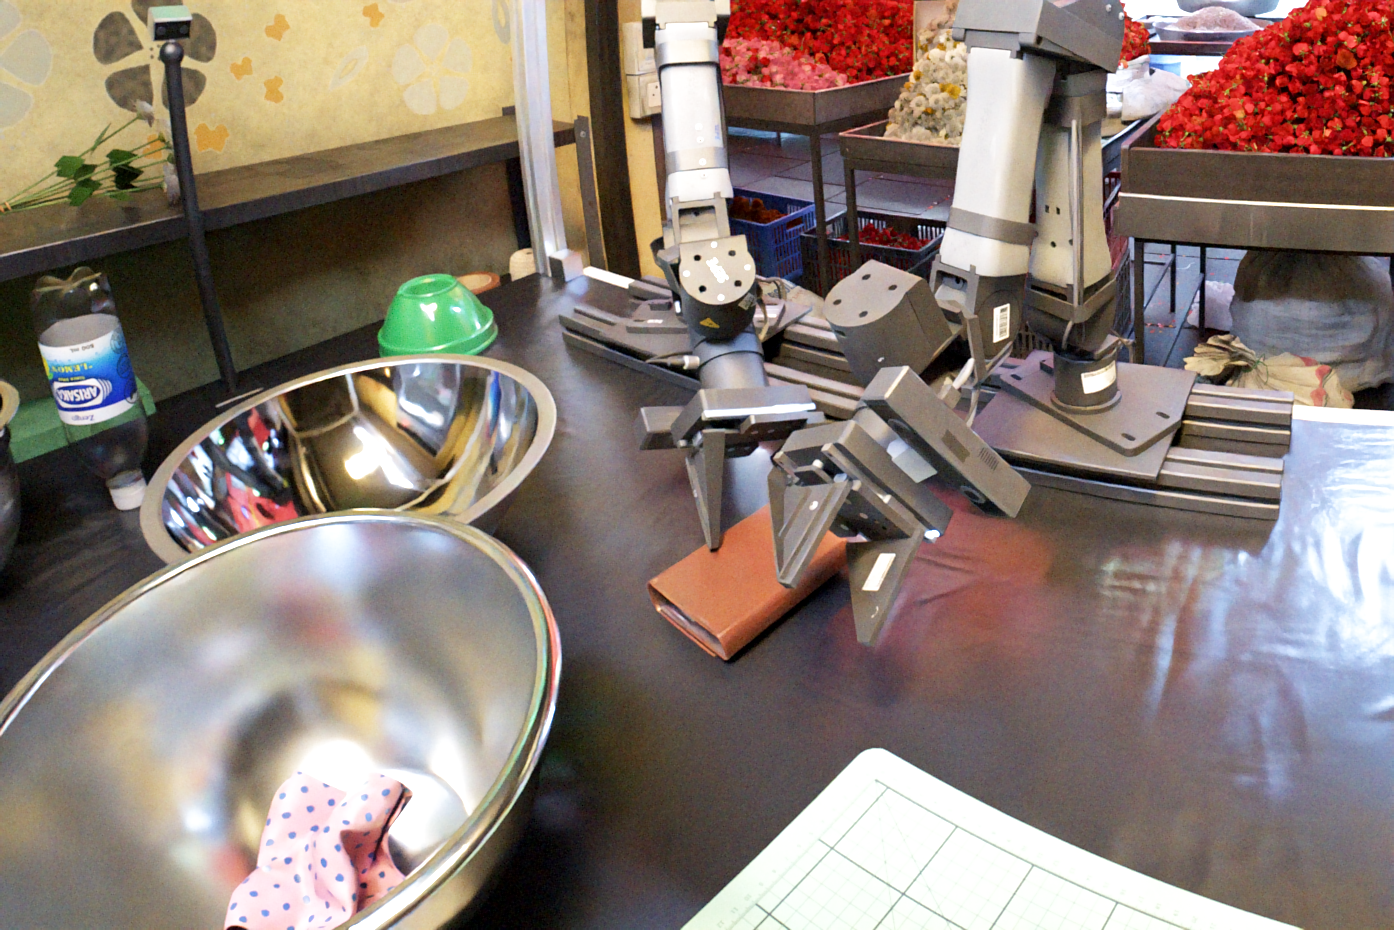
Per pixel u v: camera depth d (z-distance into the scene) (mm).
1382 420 746
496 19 1150
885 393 401
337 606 256
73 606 198
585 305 806
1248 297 2252
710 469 472
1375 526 575
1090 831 303
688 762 304
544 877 205
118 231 425
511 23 933
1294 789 331
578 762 280
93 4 492
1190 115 1791
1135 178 1670
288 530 250
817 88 1987
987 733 367
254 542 232
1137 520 591
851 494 400
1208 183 1639
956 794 318
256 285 687
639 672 360
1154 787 334
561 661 250
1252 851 291
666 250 579
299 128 781
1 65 381
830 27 2369
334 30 844
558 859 218
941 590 492
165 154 579
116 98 518
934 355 494
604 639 379
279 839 146
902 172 1849
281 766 182
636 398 690
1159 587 510
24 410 330
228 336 632
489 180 1124
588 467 561
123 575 241
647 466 583
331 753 207
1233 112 1727
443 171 867
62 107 450
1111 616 478
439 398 506
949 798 315
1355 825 303
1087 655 439
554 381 688
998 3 590
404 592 282
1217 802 324
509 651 282
